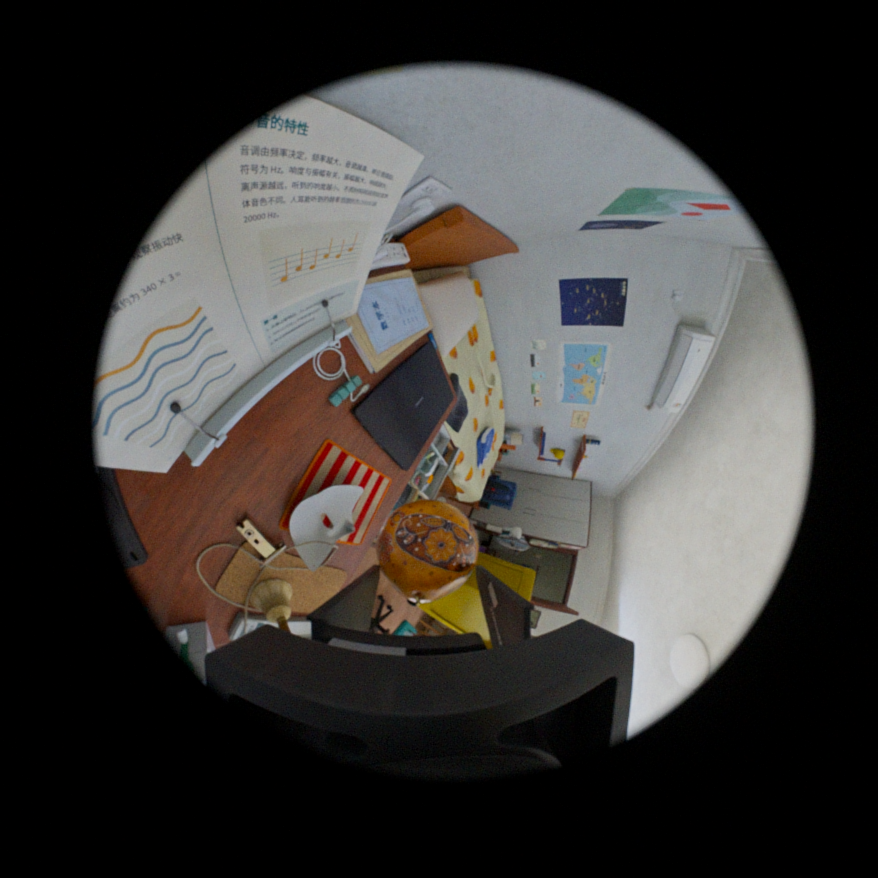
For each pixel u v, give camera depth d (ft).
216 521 0.356
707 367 2.090
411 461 1.543
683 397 2.780
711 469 1.910
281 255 0.249
